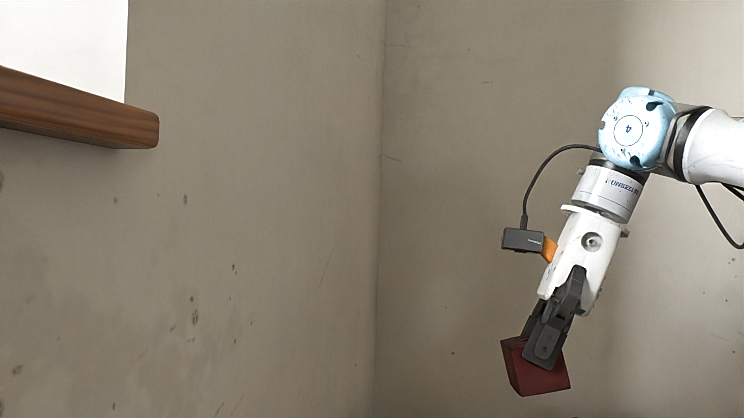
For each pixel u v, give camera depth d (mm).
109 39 389
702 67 1019
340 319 896
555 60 1075
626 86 1046
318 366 798
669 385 1018
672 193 1025
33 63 402
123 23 387
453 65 1118
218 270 516
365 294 1047
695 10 1024
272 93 620
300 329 724
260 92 591
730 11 1011
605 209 617
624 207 618
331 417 864
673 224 1023
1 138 294
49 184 325
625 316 1037
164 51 428
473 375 1094
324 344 821
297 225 704
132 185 396
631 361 1033
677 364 1016
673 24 1032
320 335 802
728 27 1012
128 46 388
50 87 285
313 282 767
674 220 1023
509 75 1093
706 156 462
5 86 259
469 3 1114
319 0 759
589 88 1061
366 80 1011
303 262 728
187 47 458
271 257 630
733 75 1008
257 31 580
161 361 435
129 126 344
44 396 326
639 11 1045
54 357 332
